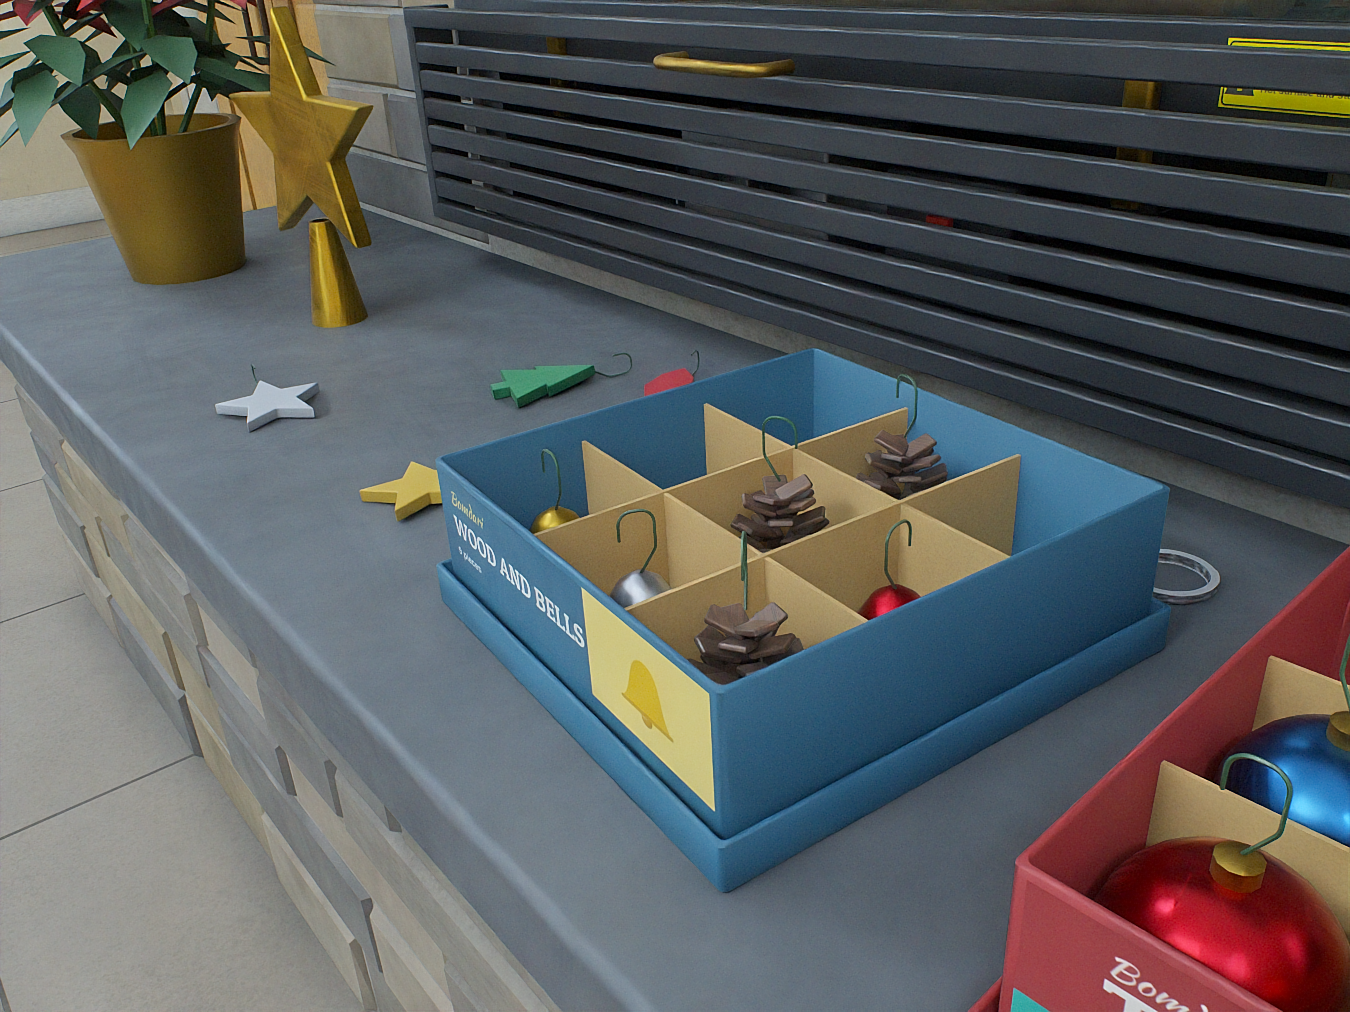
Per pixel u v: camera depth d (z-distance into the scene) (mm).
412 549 615
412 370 865
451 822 433
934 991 350
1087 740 450
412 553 611
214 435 771
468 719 481
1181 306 540
